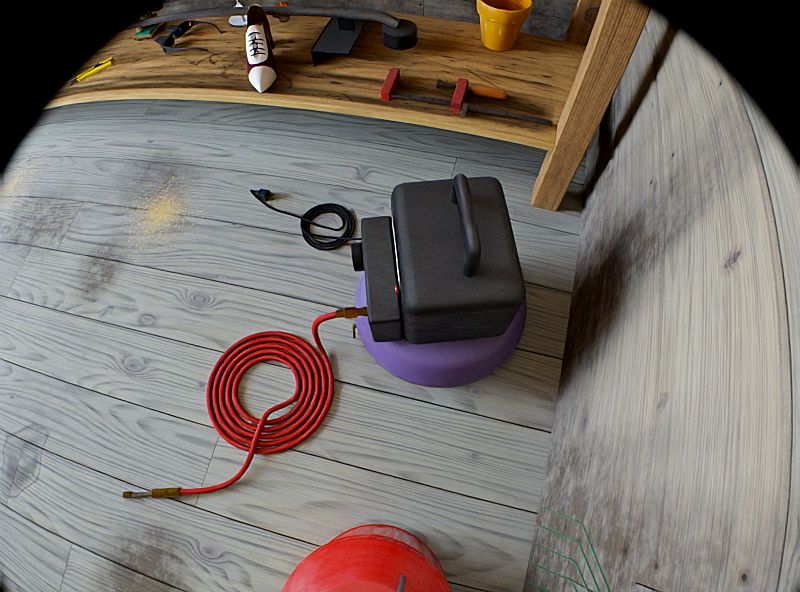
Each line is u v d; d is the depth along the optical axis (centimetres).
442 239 62.3
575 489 68.2
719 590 29.9
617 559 48.3
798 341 27.7
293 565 83.7
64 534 85.7
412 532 85.2
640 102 73.3
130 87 97.3
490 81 92.6
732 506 31.5
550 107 89.8
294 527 85.9
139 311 101.4
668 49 59.9
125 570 83.5
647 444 48.7
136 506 87.5
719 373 37.7
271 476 89.0
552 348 96.0
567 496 71.0
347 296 101.0
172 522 86.5
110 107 125.8
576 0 88.7
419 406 92.7
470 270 58.5
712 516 33.7
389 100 90.5
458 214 63.6
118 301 102.5
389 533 71.4
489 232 62.5
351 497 87.4
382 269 69.0
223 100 95.0
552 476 81.7
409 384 94.3
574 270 101.8
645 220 63.2
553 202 103.4
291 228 107.1
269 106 120.9
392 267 69.0
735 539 30.0
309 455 90.2
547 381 93.8
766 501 27.7
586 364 77.9
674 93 57.4
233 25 102.4
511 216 106.7
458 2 105.8
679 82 55.5
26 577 82.5
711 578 31.4
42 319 101.8
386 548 61.2
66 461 90.6
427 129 116.1
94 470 90.2
